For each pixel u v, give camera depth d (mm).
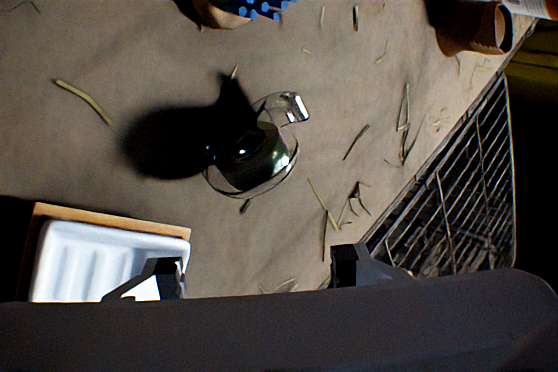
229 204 423
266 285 485
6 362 118
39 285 266
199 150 386
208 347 127
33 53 273
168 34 338
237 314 141
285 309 143
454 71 647
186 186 386
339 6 453
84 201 327
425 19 564
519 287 142
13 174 284
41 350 125
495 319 129
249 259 458
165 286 186
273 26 404
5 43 257
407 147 604
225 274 441
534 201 3802
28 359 120
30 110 282
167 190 374
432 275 1565
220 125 394
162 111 353
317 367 119
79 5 285
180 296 190
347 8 462
